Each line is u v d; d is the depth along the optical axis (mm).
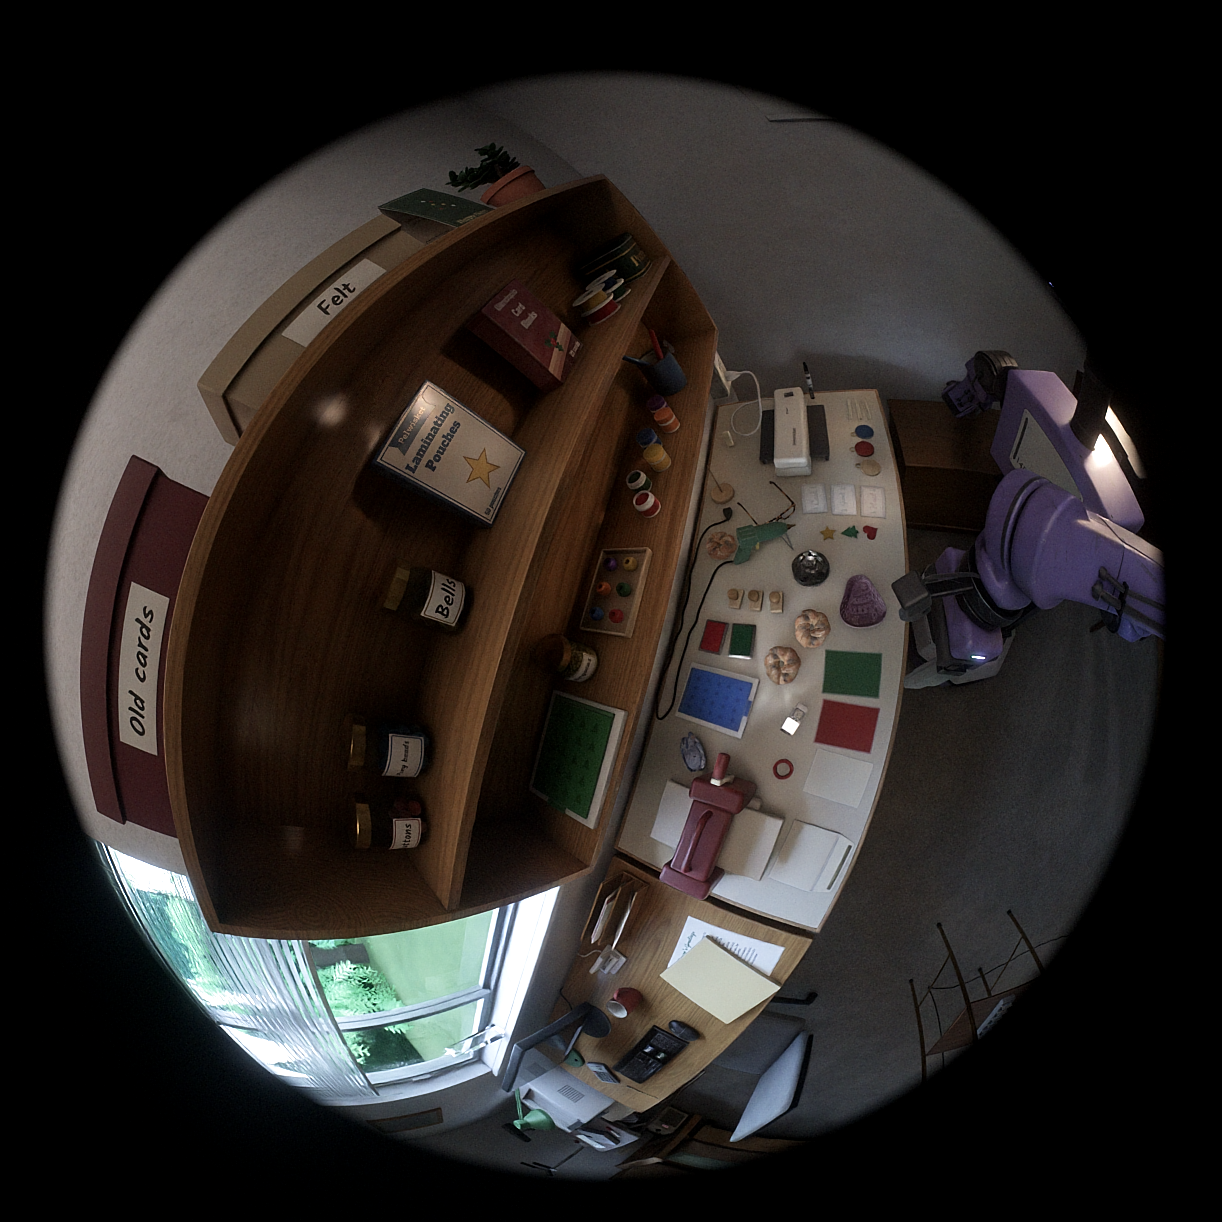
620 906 717
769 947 497
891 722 532
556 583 552
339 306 123
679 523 512
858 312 609
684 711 826
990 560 123
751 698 738
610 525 606
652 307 590
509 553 328
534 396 448
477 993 578
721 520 935
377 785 338
